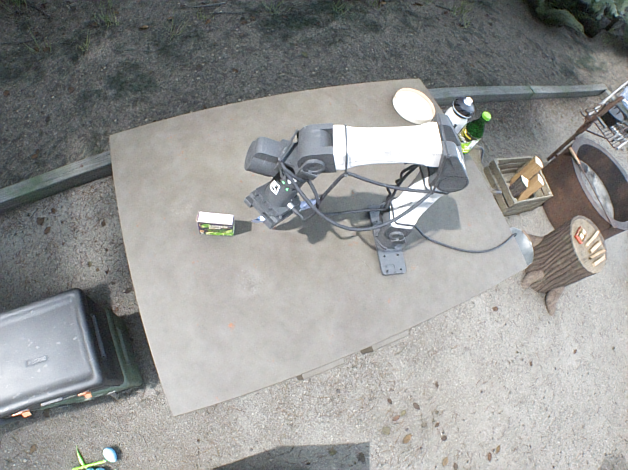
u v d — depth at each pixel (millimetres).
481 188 1137
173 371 772
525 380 1908
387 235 885
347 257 955
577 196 2103
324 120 1114
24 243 1668
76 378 1003
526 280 2134
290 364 829
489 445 1719
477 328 1981
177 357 786
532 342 2013
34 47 2139
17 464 1285
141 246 865
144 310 810
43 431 1355
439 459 1656
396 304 931
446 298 964
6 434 1319
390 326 906
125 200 901
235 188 971
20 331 1009
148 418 1503
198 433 1526
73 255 1713
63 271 1670
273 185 704
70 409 1425
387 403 1738
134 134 979
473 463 1668
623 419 1922
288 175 618
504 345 1971
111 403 1489
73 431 1389
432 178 647
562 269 1890
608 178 2375
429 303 949
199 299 846
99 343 1126
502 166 2310
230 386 785
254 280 889
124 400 1510
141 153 960
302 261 929
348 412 1691
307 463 1556
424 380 1815
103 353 1116
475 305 2034
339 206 1007
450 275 992
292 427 1616
